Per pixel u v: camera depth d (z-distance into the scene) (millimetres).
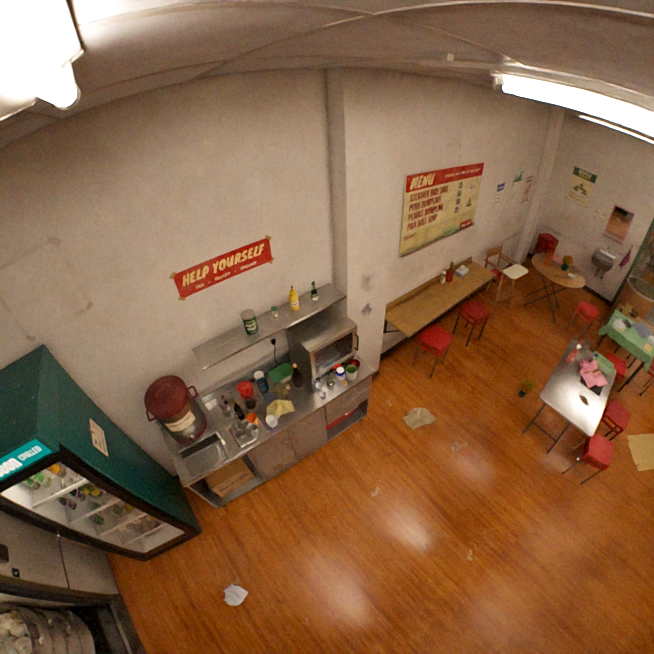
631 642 913
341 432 2785
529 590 1584
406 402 3121
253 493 2479
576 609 1332
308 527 2245
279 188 1663
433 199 2528
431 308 3026
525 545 1879
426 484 2453
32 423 862
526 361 3370
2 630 734
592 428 1873
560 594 1476
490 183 3016
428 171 2288
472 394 3114
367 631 1572
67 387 1293
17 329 1095
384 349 3519
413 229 2592
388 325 3269
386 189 1954
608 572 1459
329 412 2349
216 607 1709
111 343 1515
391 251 2604
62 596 1164
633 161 2738
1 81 109
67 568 1330
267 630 1593
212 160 1342
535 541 1882
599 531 1763
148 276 1472
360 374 2381
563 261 3489
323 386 2316
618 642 968
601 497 1993
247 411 2175
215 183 1424
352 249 2088
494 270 3865
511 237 4267
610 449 1935
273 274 1995
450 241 3129
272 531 2221
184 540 1998
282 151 1534
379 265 2364
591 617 1230
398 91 1528
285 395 2271
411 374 3384
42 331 1199
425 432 2844
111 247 1261
